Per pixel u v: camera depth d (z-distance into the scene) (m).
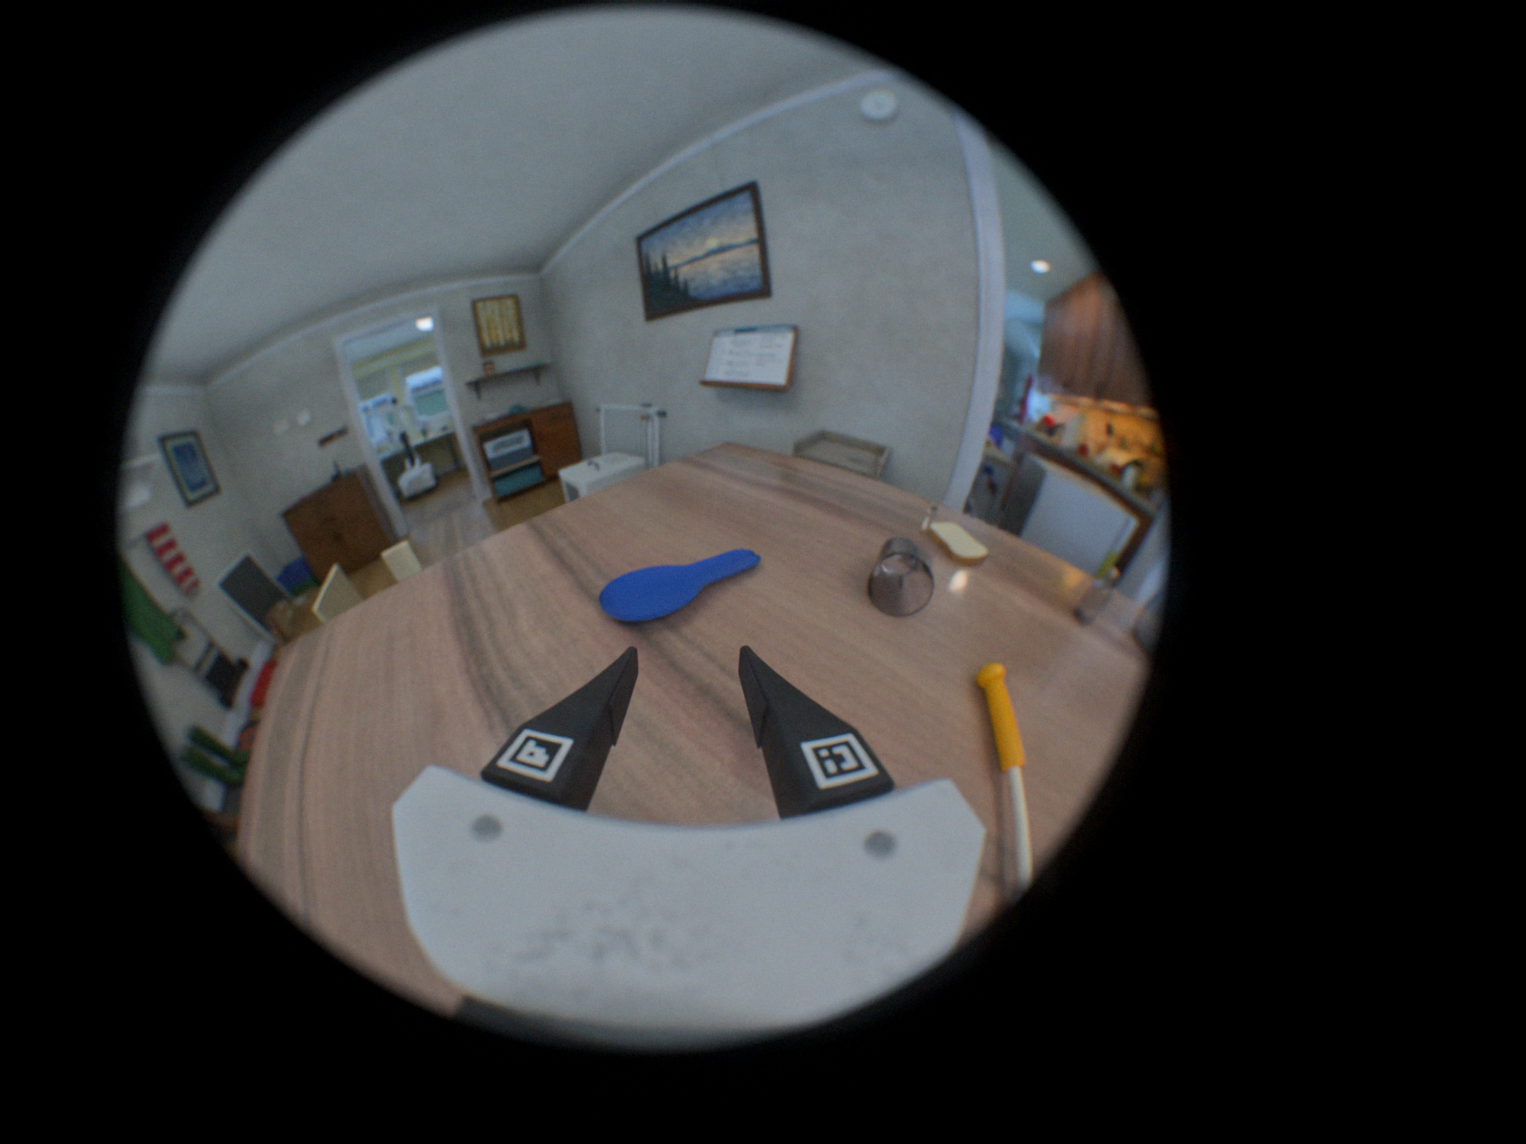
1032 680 0.093
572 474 1.769
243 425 0.769
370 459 1.826
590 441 2.704
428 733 0.181
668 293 1.227
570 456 2.840
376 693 0.208
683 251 1.009
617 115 0.384
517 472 2.874
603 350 1.918
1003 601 0.188
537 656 0.269
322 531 1.450
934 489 0.689
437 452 4.079
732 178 0.599
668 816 0.134
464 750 0.174
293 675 0.192
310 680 0.196
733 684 0.223
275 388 0.920
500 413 2.462
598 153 0.643
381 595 0.365
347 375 1.396
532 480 2.636
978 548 0.270
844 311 0.683
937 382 0.541
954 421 0.543
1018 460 1.111
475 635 0.295
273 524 1.229
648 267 1.215
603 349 1.912
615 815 0.136
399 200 0.492
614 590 0.334
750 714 0.094
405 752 0.158
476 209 0.873
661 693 0.226
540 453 2.610
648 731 0.196
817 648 0.236
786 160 0.409
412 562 0.628
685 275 1.089
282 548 1.340
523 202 0.962
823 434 0.965
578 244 1.508
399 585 0.388
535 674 0.250
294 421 1.171
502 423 2.276
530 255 1.777
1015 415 1.761
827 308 0.725
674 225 0.940
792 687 0.083
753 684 0.095
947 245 0.260
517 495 2.680
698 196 0.758
